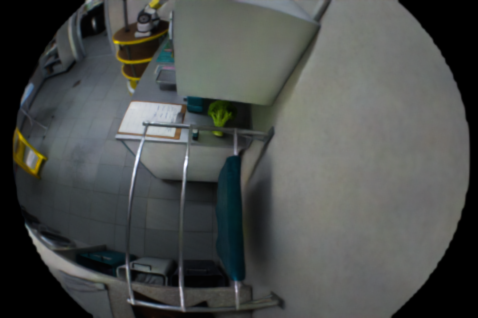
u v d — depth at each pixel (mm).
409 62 110
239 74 419
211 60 371
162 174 1270
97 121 1540
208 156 921
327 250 237
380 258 137
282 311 308
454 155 67
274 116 524
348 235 202
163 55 944
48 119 1321
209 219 1454
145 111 753
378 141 175
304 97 355
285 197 412
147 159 949
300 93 372
